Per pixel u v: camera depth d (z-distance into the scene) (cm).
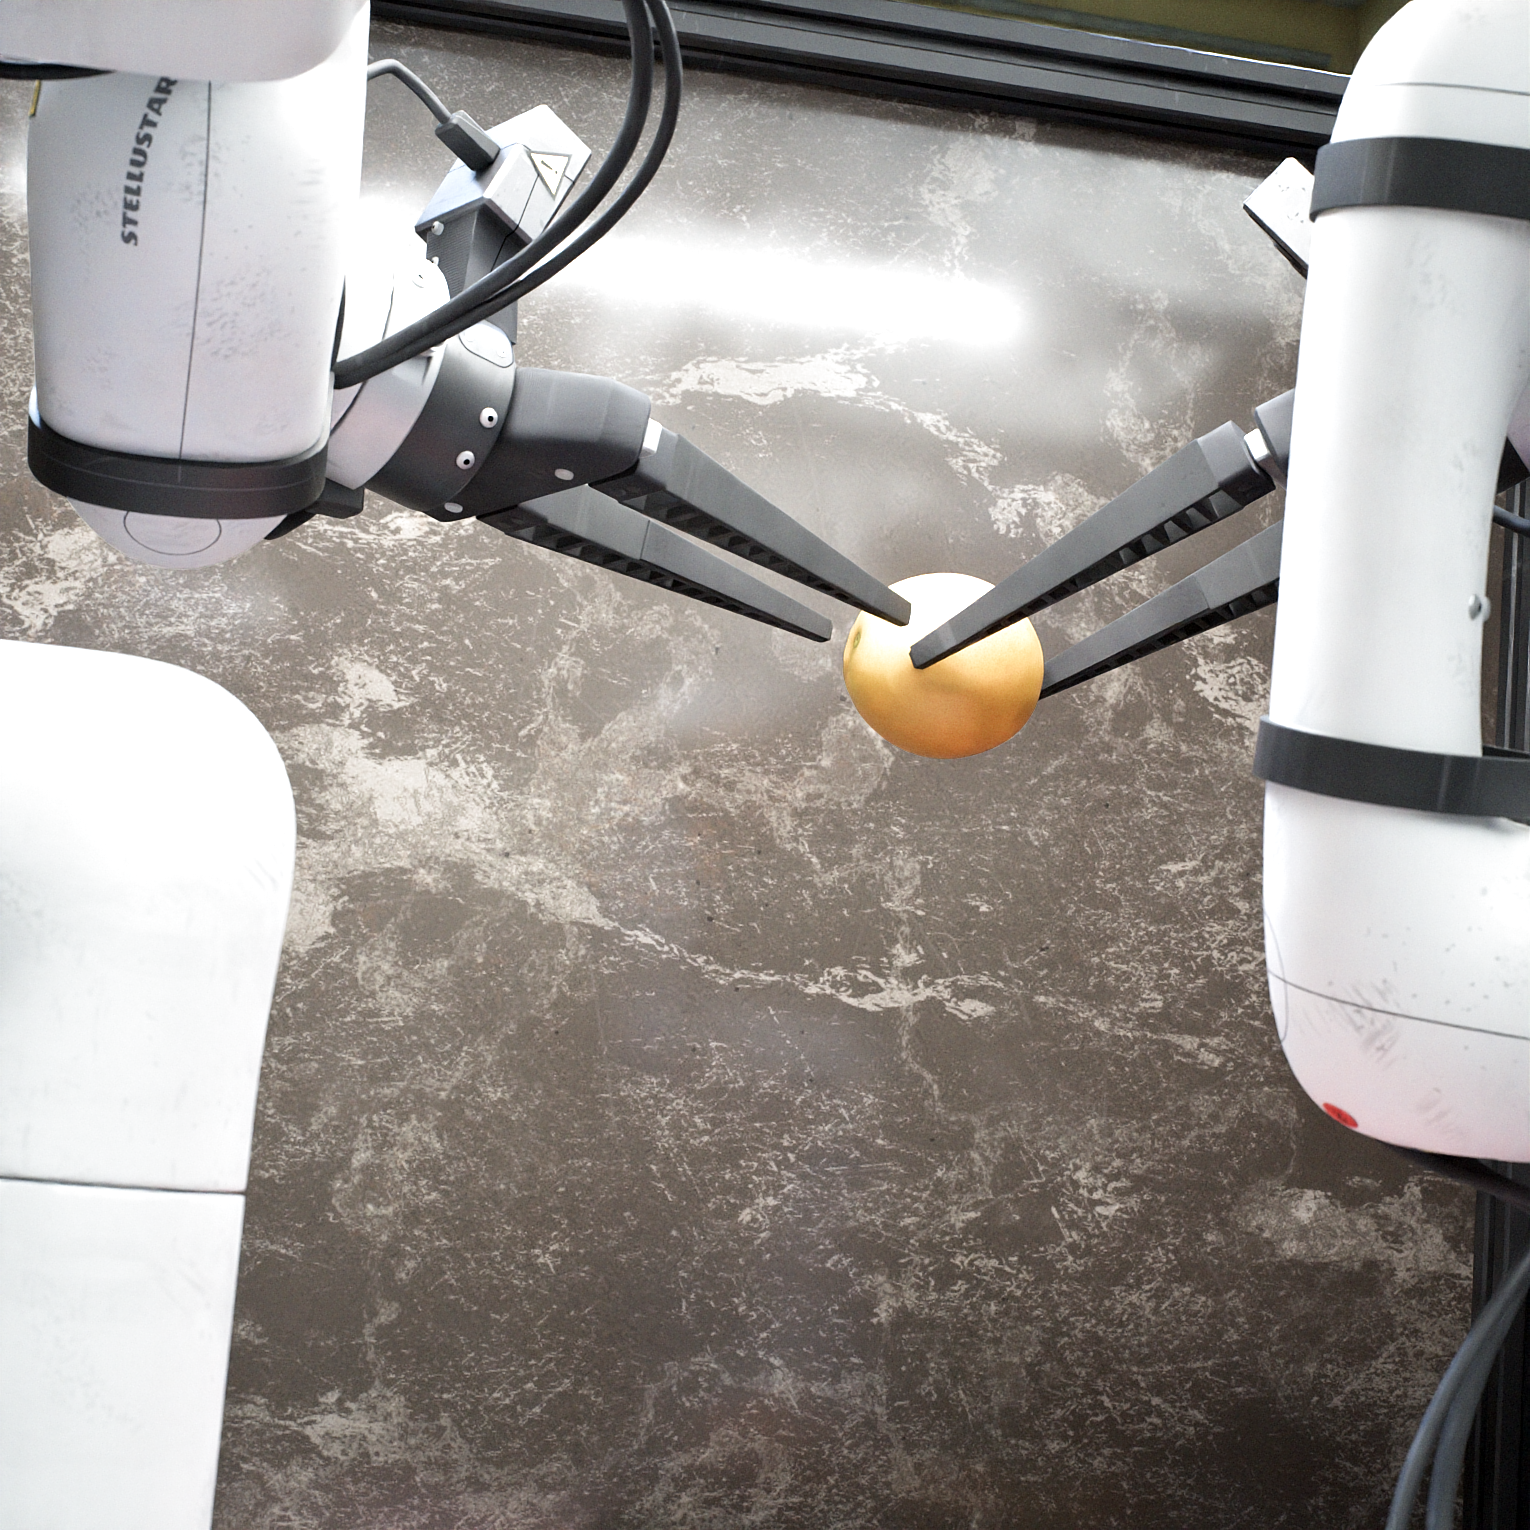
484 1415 111.4
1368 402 64.6
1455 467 64.4
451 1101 112.7
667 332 118.5
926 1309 115.5
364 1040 112.3
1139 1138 118.3
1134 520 92.1
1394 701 64.6
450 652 114.9
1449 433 64.2
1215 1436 117.3
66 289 71.2
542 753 115.2
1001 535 120.4
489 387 85.3
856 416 119.7
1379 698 64.7
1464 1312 120.2
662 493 89.2
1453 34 64.5
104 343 72.1
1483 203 63.4
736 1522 112.9
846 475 119.3
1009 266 122.0
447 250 88.7
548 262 78.1
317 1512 109.7
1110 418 122.1
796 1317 114.4
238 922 58.1
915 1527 114.3
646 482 87.3
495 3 115.7
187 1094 57.1
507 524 93.0
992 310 121.6
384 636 114.5
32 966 56.3
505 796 114.7
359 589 114.5
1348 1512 118.1
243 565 113.7
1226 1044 119.6
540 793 115.0
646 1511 112.2
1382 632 64.6
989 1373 115.7
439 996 113.1
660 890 115.5
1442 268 63.8
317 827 113.0
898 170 121.5
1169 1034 119.1
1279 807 67.6
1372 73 65.9
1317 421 66.3
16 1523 54.7
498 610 115.6
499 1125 112.9
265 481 76.4
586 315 117.9
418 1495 110.5
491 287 78.8
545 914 114.4
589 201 76.3
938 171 121.9
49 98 70.0
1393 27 66.1
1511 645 123.4
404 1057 112.5
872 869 117.4
